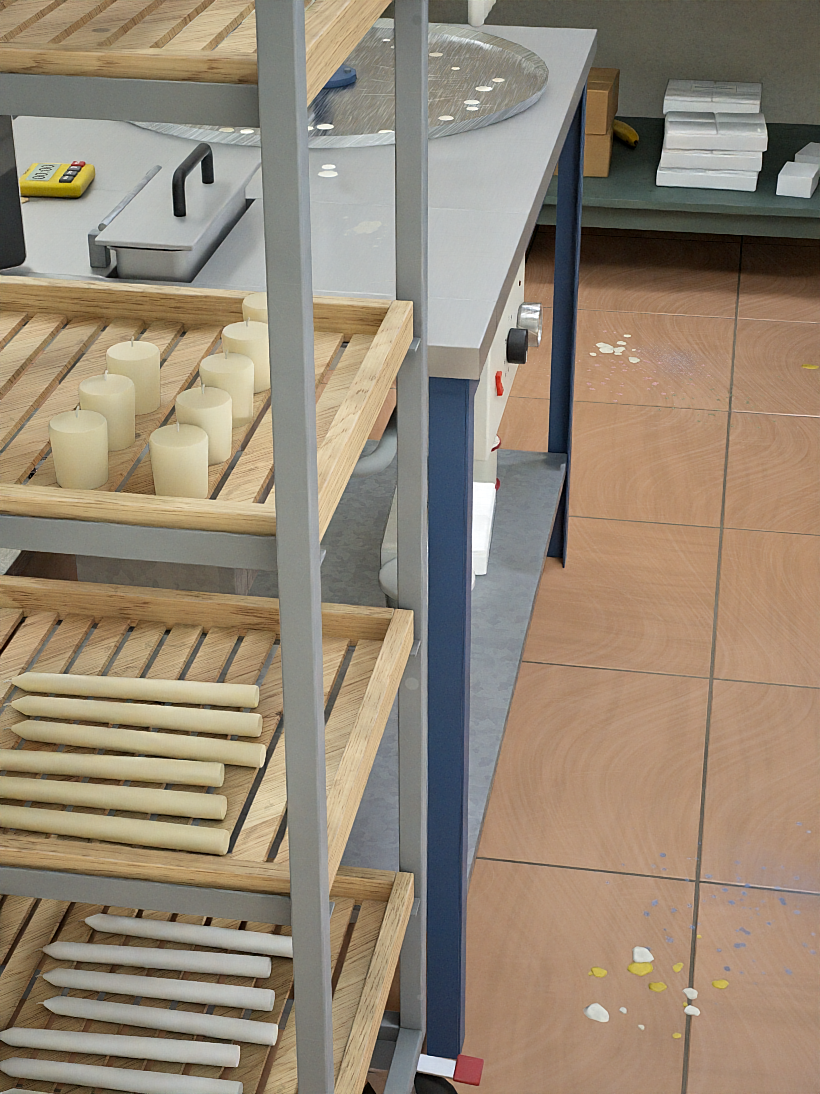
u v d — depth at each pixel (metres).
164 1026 1.590
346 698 1.536
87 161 2.068
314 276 1.760
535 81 2.338
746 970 2.123
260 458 1.291
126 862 1.314
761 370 3.590
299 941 1.287
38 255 1.810
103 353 1.451
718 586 2.876
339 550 2.602
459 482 1.685
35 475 1.269
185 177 1.783
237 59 1.038
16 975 1.659
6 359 1.441
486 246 1.830
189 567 1.844
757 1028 2.043
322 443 1.255
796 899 2.230
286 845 1.368
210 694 1.517
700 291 3.951
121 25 1.204
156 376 1.348
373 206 1.935
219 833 1.351
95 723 1.505
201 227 1.764
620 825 2.355
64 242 1.842
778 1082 1.973
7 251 1.769
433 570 1.731
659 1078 1.978
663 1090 1.964
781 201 3.827
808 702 2.596
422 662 1.641
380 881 1.733
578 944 2.161
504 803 2.395
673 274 4.038
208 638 1.618
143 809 1.394
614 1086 1.968
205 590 1.853
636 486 3.168
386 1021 1.845
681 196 3.858
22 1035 1.574
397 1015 1.853
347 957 1.677
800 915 2.205
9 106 1.065
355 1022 1.571
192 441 1.214
